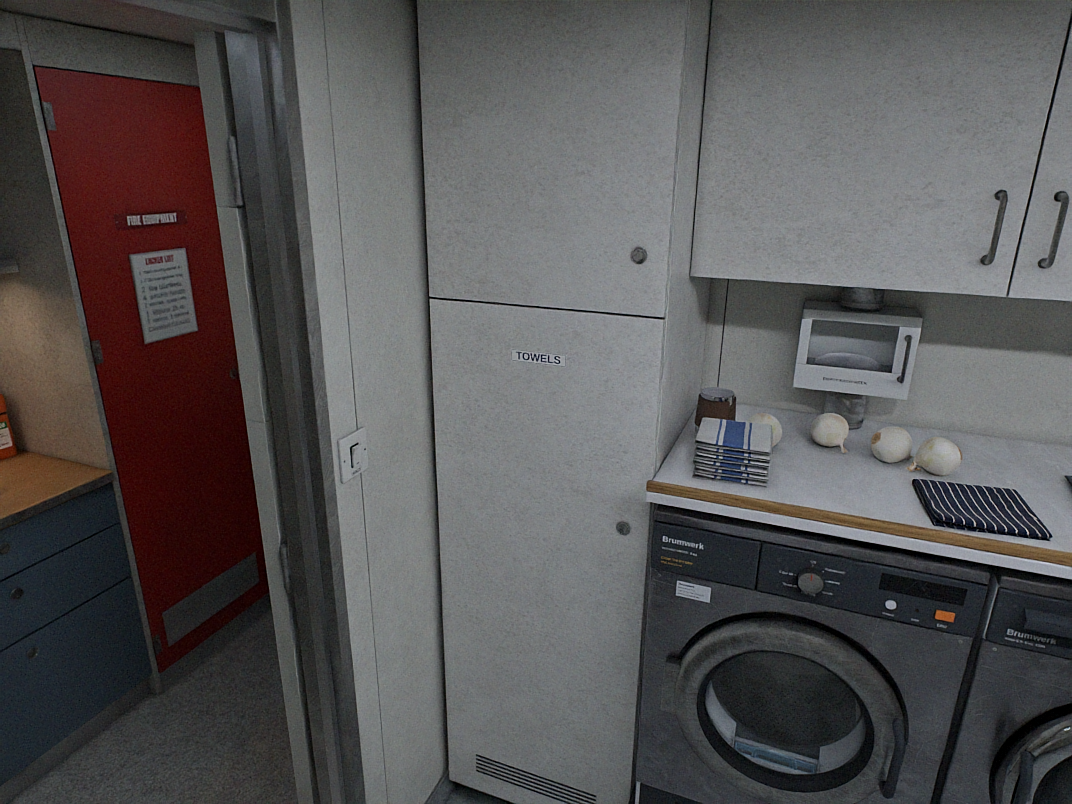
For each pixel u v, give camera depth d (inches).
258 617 113.97
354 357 53.84
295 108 44.36
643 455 58.36
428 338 63.85
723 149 57.22
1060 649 47.28
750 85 55.07
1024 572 47.84
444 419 64.93
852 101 52.81
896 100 51.75
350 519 56.21
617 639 65.06
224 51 45.03
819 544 51.52
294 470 52.00
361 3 49.14
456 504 67.43
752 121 55.79
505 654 70.90
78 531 82.92
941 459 57.66
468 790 82.99
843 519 50.63
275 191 45.24
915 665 51.70
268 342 49.95
